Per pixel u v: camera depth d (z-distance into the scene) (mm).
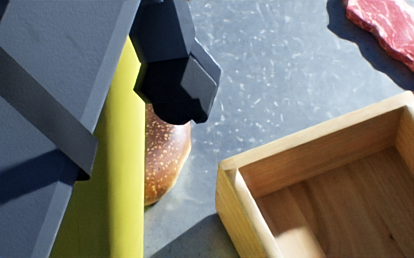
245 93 941
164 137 876
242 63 958
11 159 279
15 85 270
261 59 961
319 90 946
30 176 283
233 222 845
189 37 345
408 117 873
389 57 968
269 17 987
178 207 880
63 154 291
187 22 345
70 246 682
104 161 645
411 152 884
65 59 294
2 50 265
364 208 873
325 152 872
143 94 353
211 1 994
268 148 847
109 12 307
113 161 652
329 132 857
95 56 302
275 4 995
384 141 897
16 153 280
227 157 907
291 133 922
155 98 352
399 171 893
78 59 297
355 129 868
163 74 348
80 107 297
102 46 304
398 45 962
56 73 291
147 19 347
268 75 952
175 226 871
